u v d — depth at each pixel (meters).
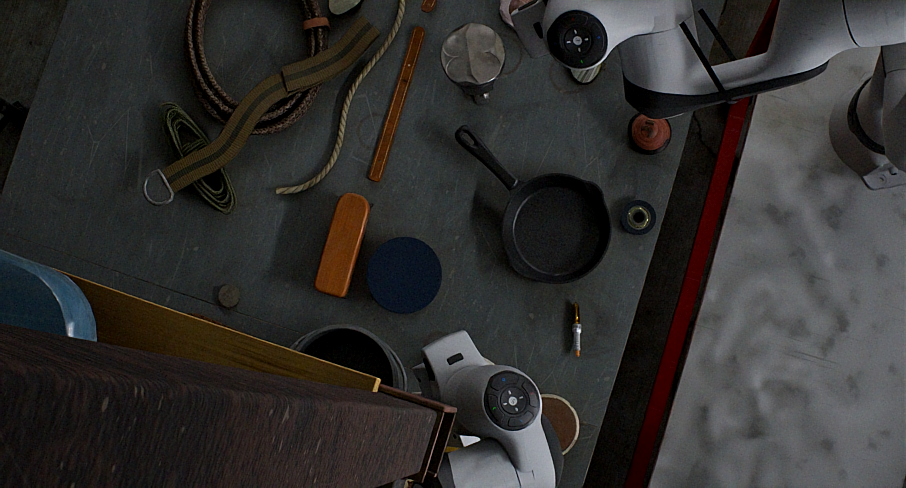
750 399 2.105
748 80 1.579
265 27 2.121
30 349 0.222
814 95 2.160
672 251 2.999
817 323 2.114
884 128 1.808
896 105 1.772
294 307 2.063
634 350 2.976
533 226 2.057
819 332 2.113
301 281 2.067
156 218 2.090
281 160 2.092
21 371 0.187
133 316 0.870
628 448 2.948
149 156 2.104
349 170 2.085
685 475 2.095
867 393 2.097
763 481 2.087
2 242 2.098
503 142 2.080
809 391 2.102
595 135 2.074
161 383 0.260
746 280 2.128
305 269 2.069
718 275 2.131
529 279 2.052
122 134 2.110
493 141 2.081
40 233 2.097
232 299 2.062
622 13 1.585
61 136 2.115
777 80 1.560
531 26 1.736
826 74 2.164
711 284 2.130
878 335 2.107
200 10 2.090
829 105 2.157
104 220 2.094
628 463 2.945
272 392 0.373
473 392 1.650
